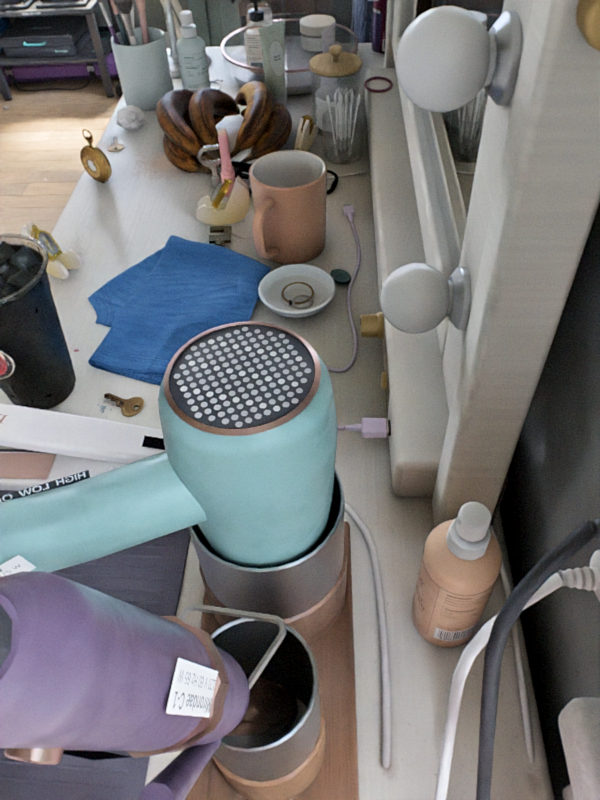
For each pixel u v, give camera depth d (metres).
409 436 0.495
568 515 0.412
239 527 0.311
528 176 0.266
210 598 0.406
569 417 0.411
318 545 0.369
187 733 0.177
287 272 0.687
